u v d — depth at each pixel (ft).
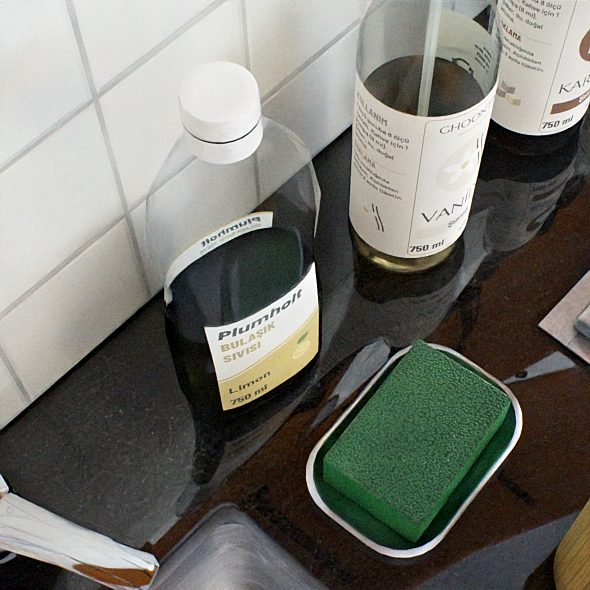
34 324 1.989
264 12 1.922
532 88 2.221
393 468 1.948
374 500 1.945
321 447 2.061
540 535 2.012
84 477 2.088
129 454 2.109
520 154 2.444
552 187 2.397
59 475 2.091
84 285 2.037
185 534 2.028
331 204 2.388
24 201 1.734
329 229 2.356
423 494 1.923
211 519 2.061
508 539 2.010
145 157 1.922
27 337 1.999
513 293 2.267
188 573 2.196
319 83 2.249
